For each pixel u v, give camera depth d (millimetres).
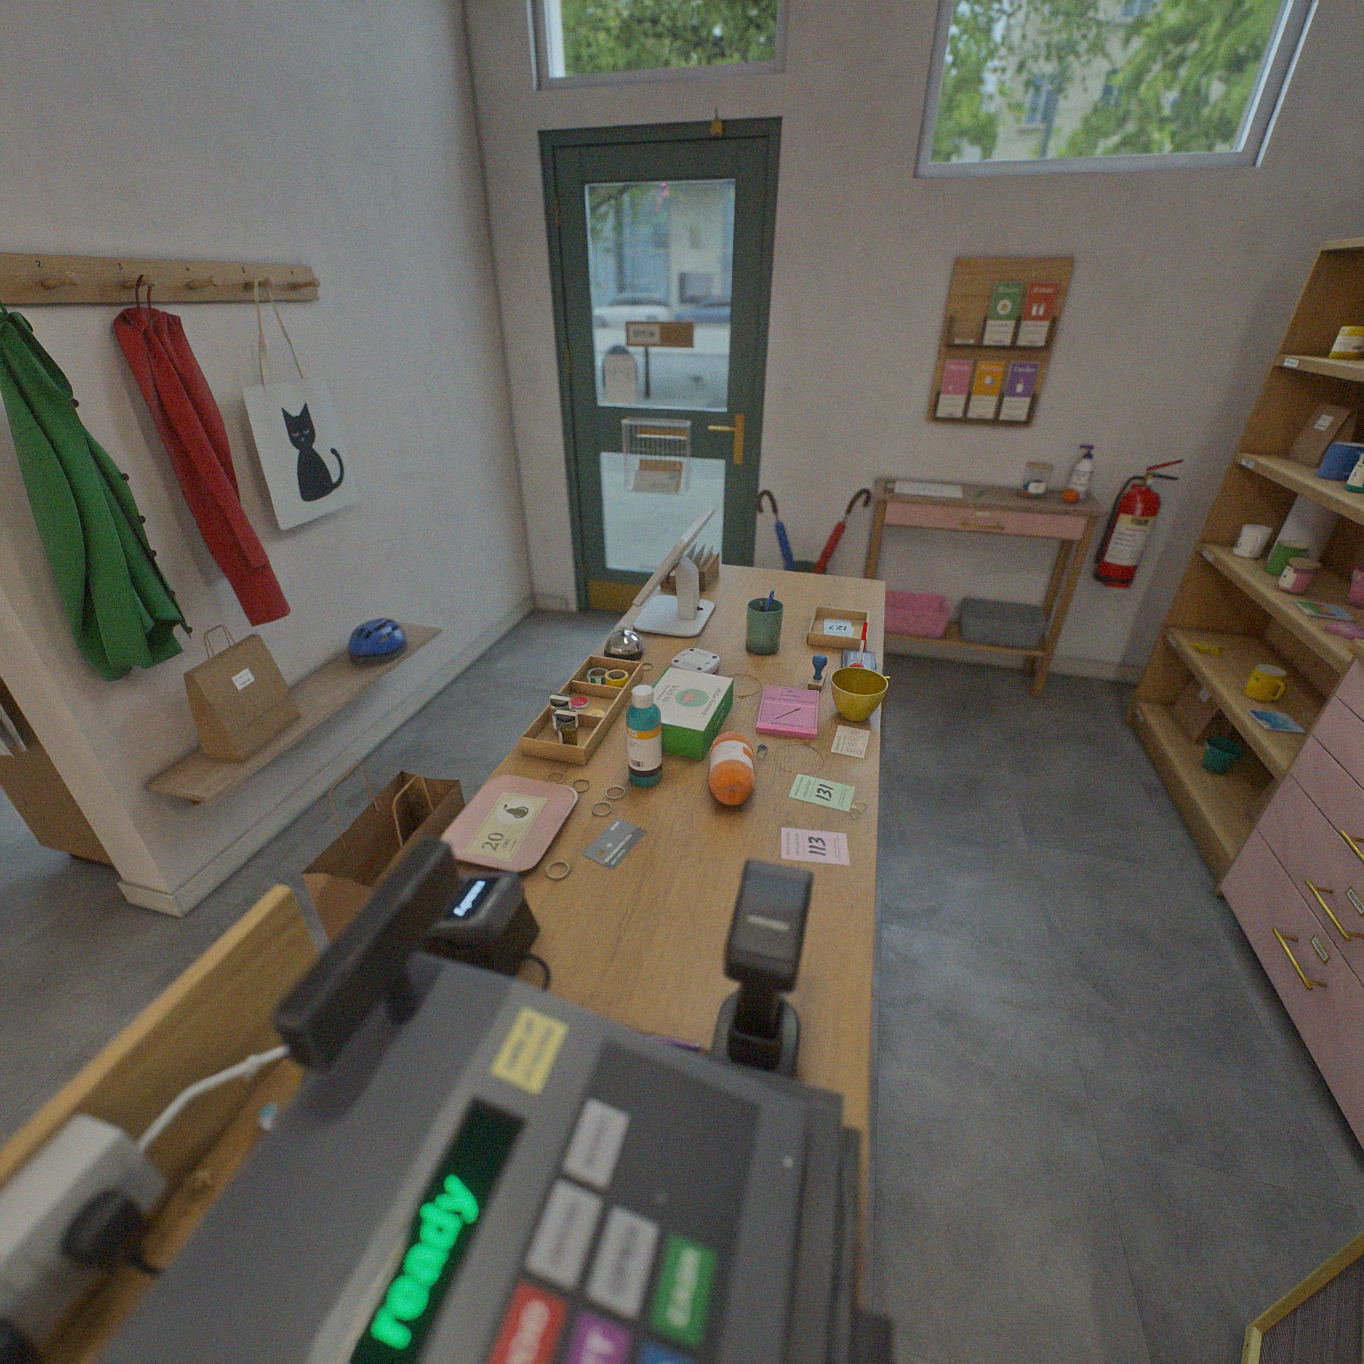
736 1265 414
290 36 1888
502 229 2907
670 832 947
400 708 2774
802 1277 438
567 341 3097
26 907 1969
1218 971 1798
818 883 866
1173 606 2551
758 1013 613
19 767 1885
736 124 2523
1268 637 2479
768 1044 619
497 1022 499
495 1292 378
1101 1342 1161
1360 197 2165
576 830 950
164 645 1680
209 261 1756
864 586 1740
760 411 3005
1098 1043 1624
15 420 1313
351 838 936
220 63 1711
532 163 2753
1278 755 1875
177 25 1601
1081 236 2399
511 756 1100
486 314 2990
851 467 3000
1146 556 2852
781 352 2848
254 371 1926
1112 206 2337
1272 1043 1626
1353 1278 967
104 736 1669
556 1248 397
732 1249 420
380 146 2261
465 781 2482
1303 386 2128
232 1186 406
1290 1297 1077
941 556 3085
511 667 3234
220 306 1802
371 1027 494
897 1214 1322
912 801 2393
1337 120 2097
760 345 2872
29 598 1476
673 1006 716
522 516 3566
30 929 1902
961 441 2828
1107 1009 1701
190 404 1672
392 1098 451
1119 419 2638
